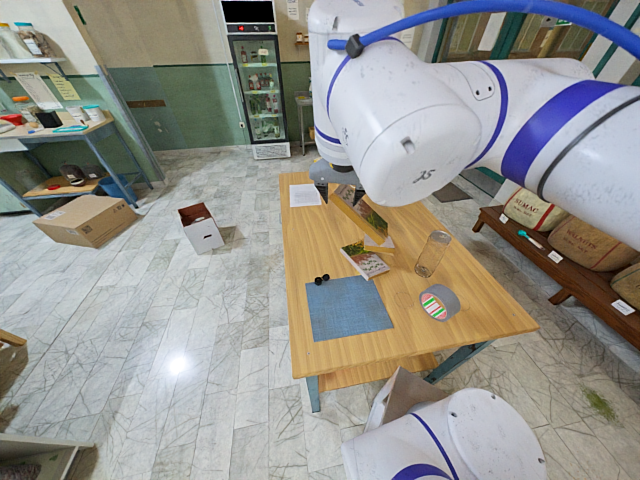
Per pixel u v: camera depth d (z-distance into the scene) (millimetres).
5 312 1565
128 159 2641
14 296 1666
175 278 1777
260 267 1855
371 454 390
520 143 183
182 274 1807
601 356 1301
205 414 1119
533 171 180
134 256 1969
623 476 941
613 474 946
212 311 1553
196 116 3481
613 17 1437
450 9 157
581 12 140
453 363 936
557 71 191
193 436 1056
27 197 2285
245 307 1573
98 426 1087
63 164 2558
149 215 2446
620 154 135
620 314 1214
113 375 1257
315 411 1108
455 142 156
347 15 195
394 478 328
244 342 1388
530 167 181
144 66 2984
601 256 1351
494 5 150
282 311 1546
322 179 414
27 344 1393
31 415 1123
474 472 361
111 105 2267
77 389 1207
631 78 1451
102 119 2235
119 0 2563
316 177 415
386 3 204
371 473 364
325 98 232
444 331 624
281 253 1976
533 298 1600
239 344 1379
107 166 2201
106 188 2404
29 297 1657
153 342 1395
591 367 1257
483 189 2712
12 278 1797
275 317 1513
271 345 1372
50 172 2592
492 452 376
